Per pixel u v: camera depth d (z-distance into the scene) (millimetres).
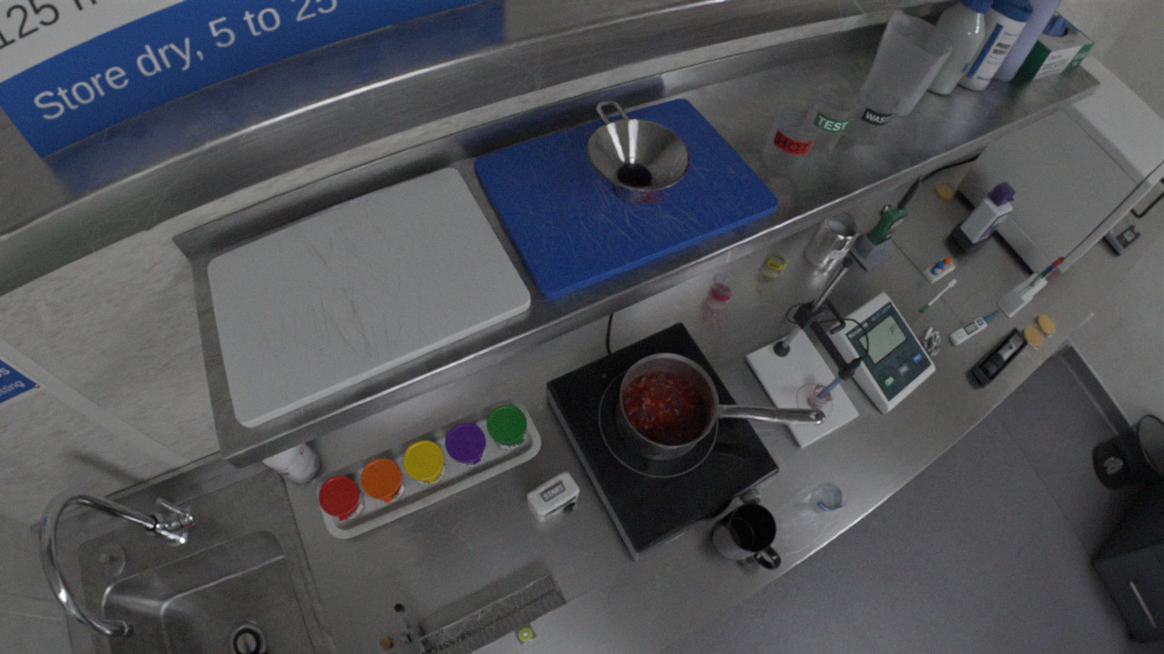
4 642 597
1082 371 1976
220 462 898
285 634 935
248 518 895
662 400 931
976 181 1277
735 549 819
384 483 877
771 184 625
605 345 1095
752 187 605
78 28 192
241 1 224
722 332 1113
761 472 895
